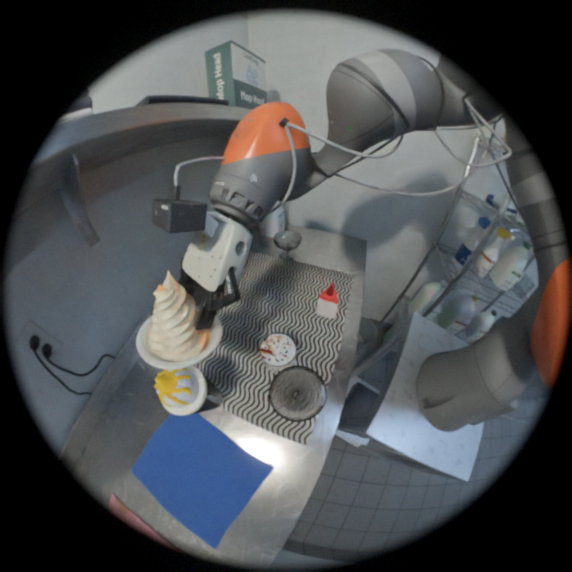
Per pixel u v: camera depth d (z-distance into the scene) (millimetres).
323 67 332
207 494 193
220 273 209
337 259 743
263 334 501
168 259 523
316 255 765
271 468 254
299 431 317
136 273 414
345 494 584
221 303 216
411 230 744
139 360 421
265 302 580
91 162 132
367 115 122
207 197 597
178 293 205
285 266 713
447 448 195
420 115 103
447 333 417
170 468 222
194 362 200
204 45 171
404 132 139
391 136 150
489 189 374
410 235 766
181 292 211
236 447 286
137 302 438
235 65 203
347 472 699
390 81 78
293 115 161
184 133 260
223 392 381
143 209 372
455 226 597
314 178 249
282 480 235
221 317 544
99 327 314
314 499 582
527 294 481
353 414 808
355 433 359
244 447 289
